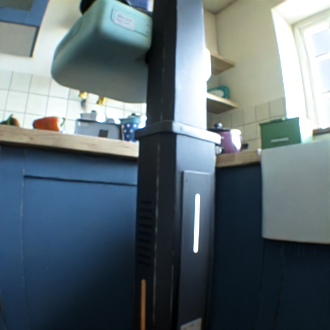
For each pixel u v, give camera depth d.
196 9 0.449
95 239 0.698
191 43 0.427
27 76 1.131
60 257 0.638
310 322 0.556
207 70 0.496
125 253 0.741
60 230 0.648
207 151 0.409
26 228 0.599
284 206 0.646
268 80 1.463
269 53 1.457
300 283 0.616
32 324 0.562
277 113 1.390
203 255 0.383
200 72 0.435
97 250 0.697
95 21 0.340
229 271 0.841
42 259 0.611
